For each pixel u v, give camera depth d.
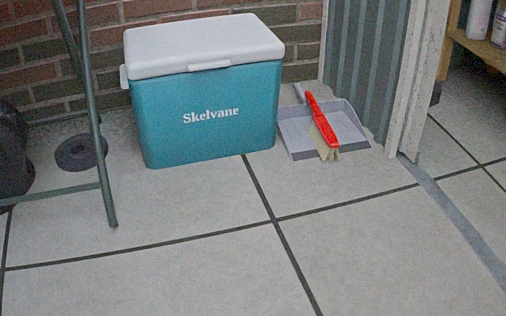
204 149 1.111
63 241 0.894
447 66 1.514
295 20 1.357
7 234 0.900
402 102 1.040
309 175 1.093
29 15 1.071
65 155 1.135
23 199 0.872
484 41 1.365
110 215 0.919
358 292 0.803
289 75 1.483
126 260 0.862
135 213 0.977
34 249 0.868
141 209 0.988
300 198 1.025
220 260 0.872
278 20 1.339
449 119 1.320
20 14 1.054
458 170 1.110
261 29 1.067
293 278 0.835
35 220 0.941
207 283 0.824
